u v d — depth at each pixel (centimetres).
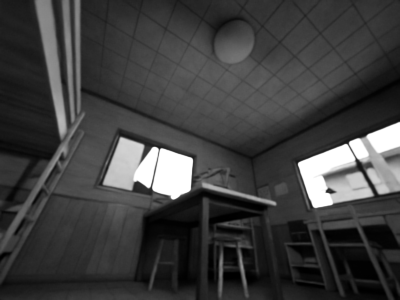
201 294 92.0
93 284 164.2
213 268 234.8
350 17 175.2
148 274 204.1
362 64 216.6
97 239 193.5
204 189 121.9
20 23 84.7
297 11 172.8
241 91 260.0
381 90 244.5
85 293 130.4
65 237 179.9
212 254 259.7
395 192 204.6
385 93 241.2
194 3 170.7
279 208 323.5
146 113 310.4
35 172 191.1
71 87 143.8
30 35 89.3
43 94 123.8
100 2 173.1
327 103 273.1
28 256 160.2
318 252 206.8
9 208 164.2
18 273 152.5
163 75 241.9
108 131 259.9
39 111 139.6
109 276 184.3
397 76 228.5
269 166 376.4
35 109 137.8
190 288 167.3
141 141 290.8
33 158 195.9
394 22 177.3
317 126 311.4
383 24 179.2
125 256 200.3
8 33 88.9
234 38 189.2
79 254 179.7
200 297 91.2
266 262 308.5
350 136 260.3
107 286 158.3
